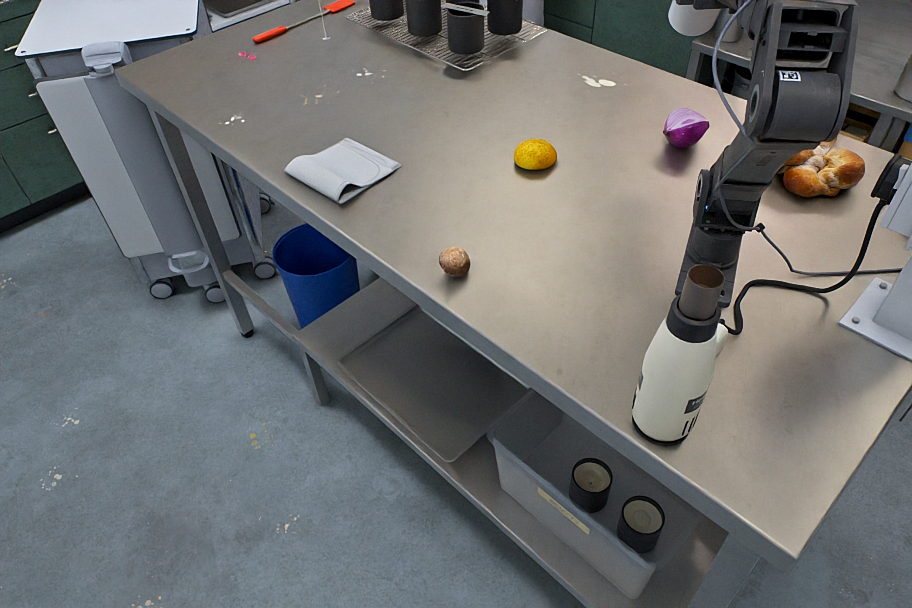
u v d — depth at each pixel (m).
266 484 1.759
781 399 0.812
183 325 2.177
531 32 1.561
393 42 1.550
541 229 1.055
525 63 1.453
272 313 1.800
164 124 1.581
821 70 0.690
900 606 1.488
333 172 1.144
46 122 2.403
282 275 1.915
